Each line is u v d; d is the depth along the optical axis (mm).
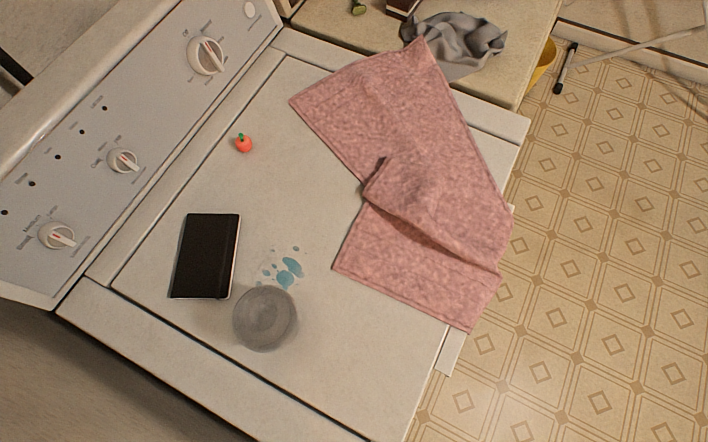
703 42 1739
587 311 1450
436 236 538
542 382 1353
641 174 1685
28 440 312
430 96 689
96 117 518
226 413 492
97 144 530
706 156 1720
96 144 529
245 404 496
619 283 1492
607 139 1760
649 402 1325
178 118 627
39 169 479
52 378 446
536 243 1560
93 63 507
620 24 1838
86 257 563
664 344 1400
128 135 564
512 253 1544
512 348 1400
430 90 694
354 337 529
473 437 1287
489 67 721
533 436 1287
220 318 540
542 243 1560
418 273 558
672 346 1397
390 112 656
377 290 552
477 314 540
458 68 718
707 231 1576
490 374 1365
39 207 492
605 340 1407
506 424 1302
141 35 539
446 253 571
